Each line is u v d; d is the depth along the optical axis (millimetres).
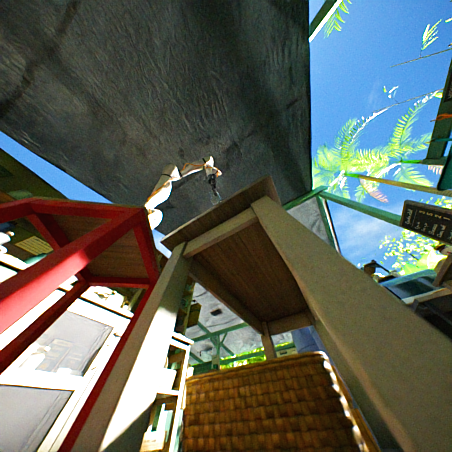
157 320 282
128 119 1441
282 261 638
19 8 952
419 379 85
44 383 649
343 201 1998
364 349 105
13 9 949
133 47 1125
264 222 322
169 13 1039
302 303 874
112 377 218
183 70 1248
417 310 1031
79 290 458
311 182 2502
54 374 683
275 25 1185
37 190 1254
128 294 1385
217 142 1726
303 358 195
